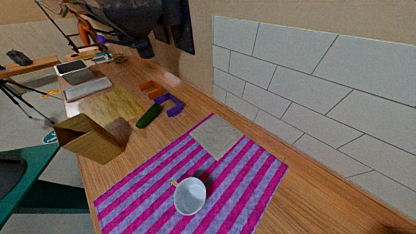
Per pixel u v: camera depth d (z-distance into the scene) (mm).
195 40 434
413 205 246
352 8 171
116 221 313
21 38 2259
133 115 576
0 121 1737
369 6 161
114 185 370
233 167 405
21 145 1469
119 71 885
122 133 507
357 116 229
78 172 1251
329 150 306
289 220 316
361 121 229
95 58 1182
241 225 306
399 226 282
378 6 157
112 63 980
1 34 2109
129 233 297
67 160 1338
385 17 158
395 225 287
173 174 391
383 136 219
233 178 382
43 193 503
